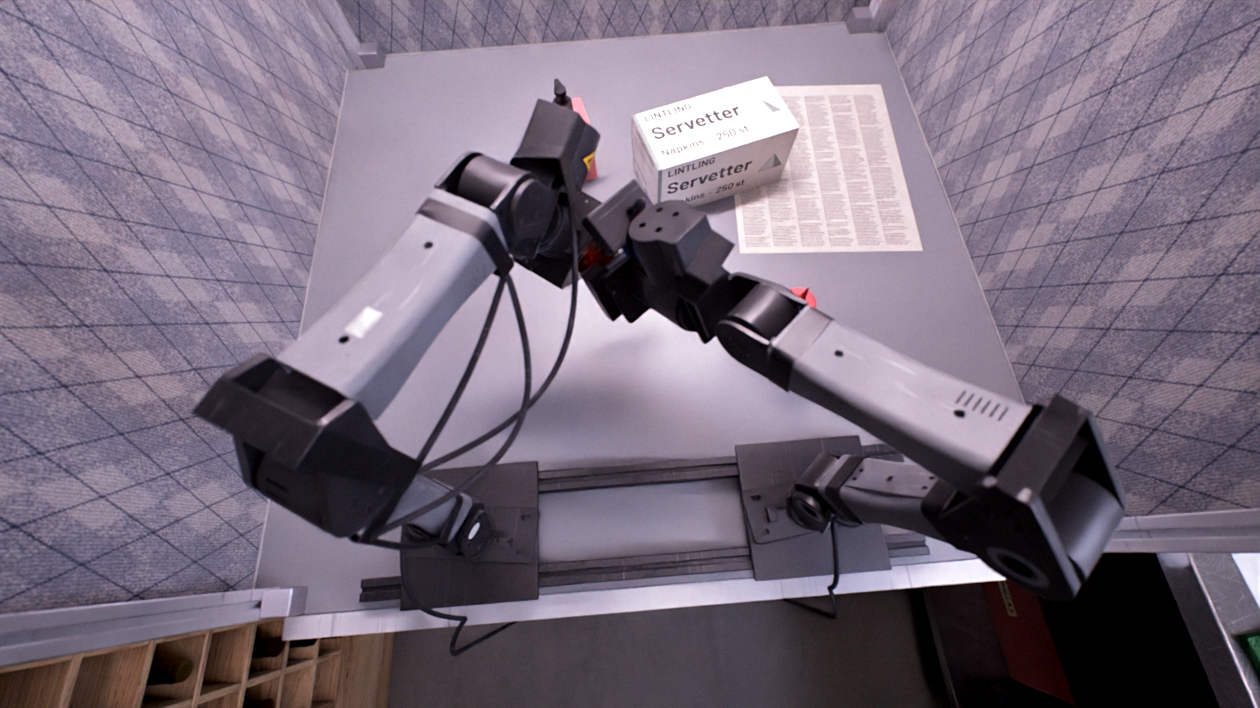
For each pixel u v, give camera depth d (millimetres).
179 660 730
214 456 667
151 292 597
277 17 868
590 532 737
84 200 530
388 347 325
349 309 335
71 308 509
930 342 836
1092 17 633
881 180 959
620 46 1105
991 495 302
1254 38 477
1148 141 579
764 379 818
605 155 994
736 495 752
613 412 802
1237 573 595
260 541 736
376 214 952
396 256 358
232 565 683
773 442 743
